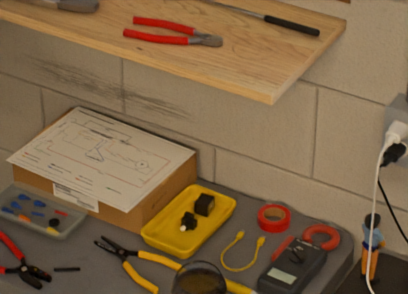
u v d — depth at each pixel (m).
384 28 1.903
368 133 2.031
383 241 1.964
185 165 2.203
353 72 1.981
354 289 2.023
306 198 2.185
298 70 1.812
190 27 1.885
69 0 1.951
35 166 2.188
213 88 2.162
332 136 2.076
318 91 2.040
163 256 2.074
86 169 2.180
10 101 2.477
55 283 2.035
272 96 1.753
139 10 1.954
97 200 2.150
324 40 1.877
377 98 1.983
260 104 2.124
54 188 2.196
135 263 2.077
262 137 2.163
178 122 2.254
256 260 2.083
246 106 2.144
